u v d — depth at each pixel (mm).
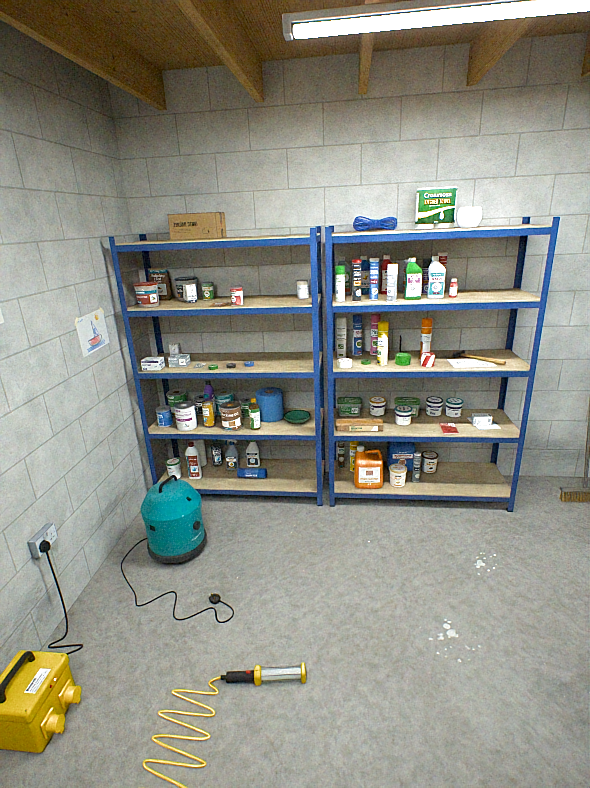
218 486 3227
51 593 2248
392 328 3111
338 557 2671
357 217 2808
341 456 3349
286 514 3085
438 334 3090
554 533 2785
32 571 2113
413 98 2612
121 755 1718
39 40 1692
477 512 3014
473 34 2381
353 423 2979
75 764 1696
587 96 2517
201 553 2756
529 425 3254
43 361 2185
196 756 1703
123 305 2779
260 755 1697
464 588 2409
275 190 2875
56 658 1850
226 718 1829
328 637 2163
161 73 2698
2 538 1929
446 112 2619
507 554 2633
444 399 3255
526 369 2649
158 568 2651
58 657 1854
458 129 2643
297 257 3010
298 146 2769
